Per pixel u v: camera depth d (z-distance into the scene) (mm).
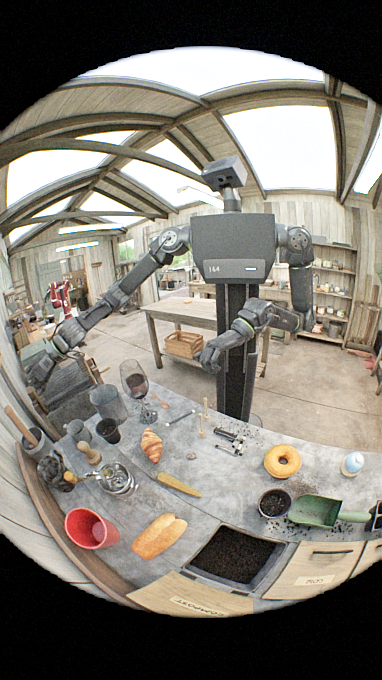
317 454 357
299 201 2074
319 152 1034
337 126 450
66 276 5502
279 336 2828
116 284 602
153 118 743
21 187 652
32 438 272
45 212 1948
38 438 324
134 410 576
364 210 1506
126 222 3989
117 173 1864
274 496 258
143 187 2391
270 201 2327
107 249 4860
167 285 7263
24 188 720
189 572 100
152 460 380
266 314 427
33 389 590
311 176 1542
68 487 241
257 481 326
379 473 207
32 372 296
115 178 2061
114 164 1584
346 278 2176
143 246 4248
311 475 303
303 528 171
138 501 275
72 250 3853
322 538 122
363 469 250
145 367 2297
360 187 737
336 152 850
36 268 3046
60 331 352
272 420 1401
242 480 335
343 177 1177
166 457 409
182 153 1616
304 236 435
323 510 194
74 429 424
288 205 2205
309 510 211
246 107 672
